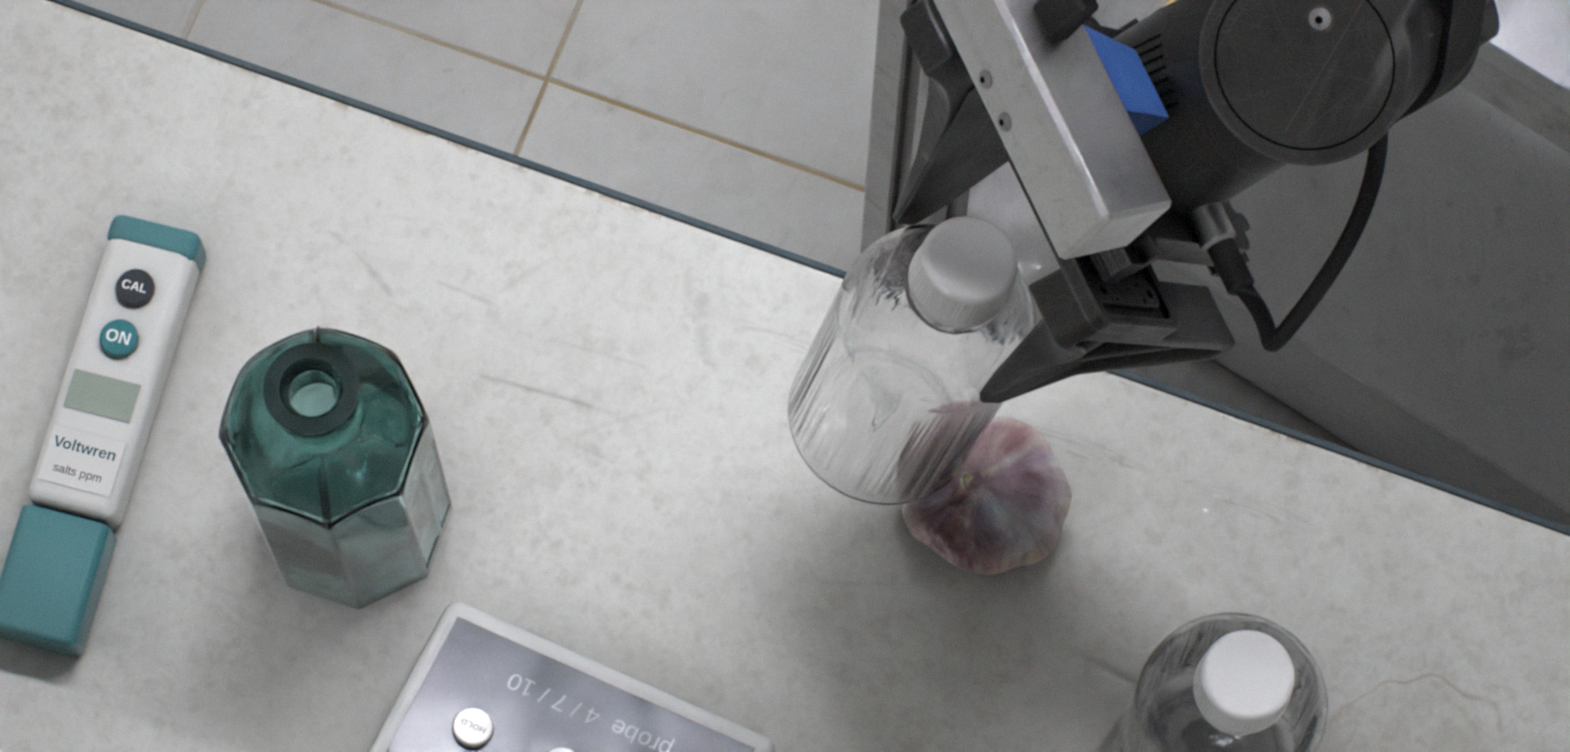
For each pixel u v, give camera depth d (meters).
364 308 1.479
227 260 1.483
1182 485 1.462
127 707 1.436
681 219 1.490
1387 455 2.203
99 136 1.497
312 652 1.442
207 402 1.468
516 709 1.397
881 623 1.447
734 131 2.435
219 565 1.451
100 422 1.443
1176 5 1.198
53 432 1.441
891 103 1.991
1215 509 1.460
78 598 1.425
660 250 1.486
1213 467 1.464
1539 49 1.543
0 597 1.425
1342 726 1.437
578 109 2.438
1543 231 2.155
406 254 1.484
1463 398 2.129
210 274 1.482
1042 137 1.129
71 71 1.504
